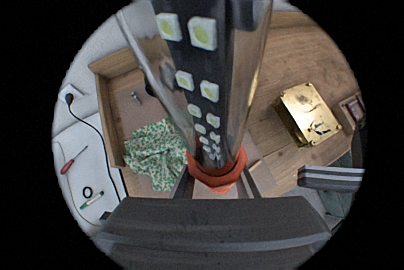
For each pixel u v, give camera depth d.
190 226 0.051
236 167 0.102
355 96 0.433
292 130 0.369
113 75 0.463
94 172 0.530
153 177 0.365
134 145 0.372
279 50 0.526
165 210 0.059
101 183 0.519
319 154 0.409
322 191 1.120
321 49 0.546
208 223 0.053
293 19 0.537
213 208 0.060
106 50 0.389
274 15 0.491
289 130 0.369
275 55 0.517
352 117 0.403
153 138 0.398
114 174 0.532
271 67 0.498
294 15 0.512
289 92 0.346
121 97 0.449
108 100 0.437
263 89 0.469
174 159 0.391
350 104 0.397
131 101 0.445
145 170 0.378
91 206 0.492
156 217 0.055
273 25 0.545
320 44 0.557
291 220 0.051
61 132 0.575
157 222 0.053
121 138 0.410
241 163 0.103
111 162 0.341
